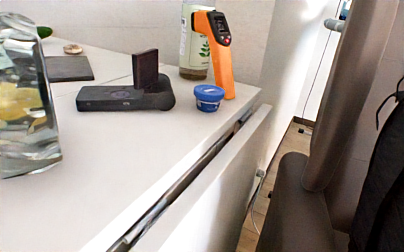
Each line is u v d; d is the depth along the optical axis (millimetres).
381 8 345
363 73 375
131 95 378
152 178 249
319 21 1650
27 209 199
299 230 417
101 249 194
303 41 1161
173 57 668
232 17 554
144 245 220
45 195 214
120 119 351
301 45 1137
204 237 349
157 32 660
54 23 837
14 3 897
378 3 344
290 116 1885
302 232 410
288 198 502
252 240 1060
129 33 705
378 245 371
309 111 2101
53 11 816
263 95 688
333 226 651
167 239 228
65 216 197
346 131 420
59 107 363
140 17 666
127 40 718
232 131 550
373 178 367
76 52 631
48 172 240
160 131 333
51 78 442
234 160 367
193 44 502
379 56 379
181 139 321
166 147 301
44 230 184
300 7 797
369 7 348
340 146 432
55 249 172
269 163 1482
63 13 798
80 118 341
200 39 499
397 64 502
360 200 403
